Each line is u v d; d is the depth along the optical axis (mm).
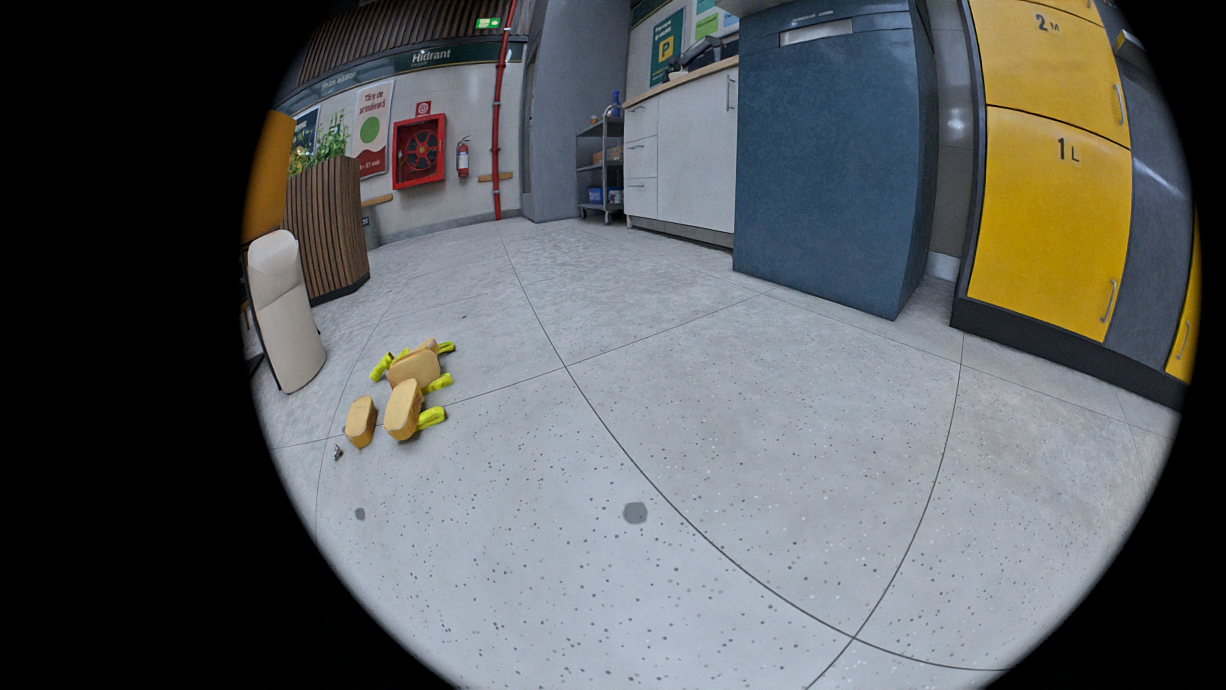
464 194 2677
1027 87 327
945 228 1065
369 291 719
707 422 405
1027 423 290
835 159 746
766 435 380
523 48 2545
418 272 1013
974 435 313
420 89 1747
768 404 444
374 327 480
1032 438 255
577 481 281
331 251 517
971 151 886
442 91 1997
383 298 678
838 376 508
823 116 734
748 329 687
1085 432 188
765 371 530
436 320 601
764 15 750
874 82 598
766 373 524
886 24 507
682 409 429
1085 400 255
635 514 252
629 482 294
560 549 189
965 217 983
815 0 612
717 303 828
